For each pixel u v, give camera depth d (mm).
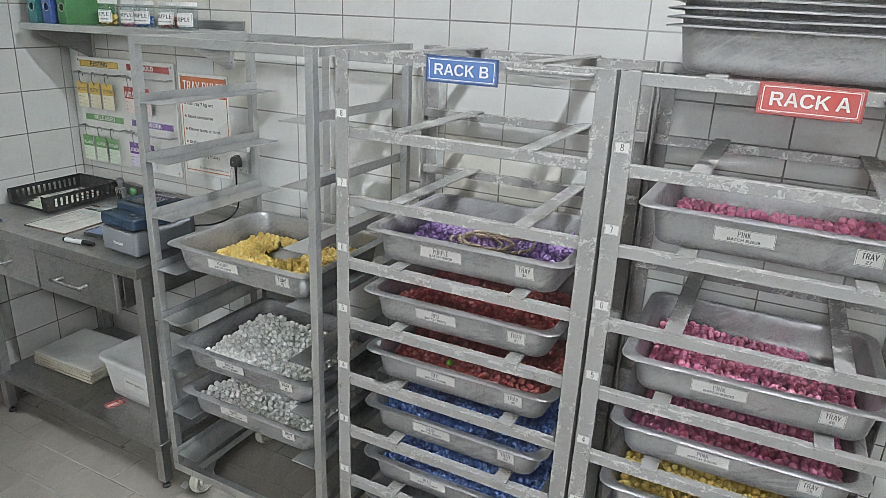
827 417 1392
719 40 1287
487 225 1589
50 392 2672
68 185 2952
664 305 1887
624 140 1382
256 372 2053
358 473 2292
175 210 2128
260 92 2262
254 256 2208
